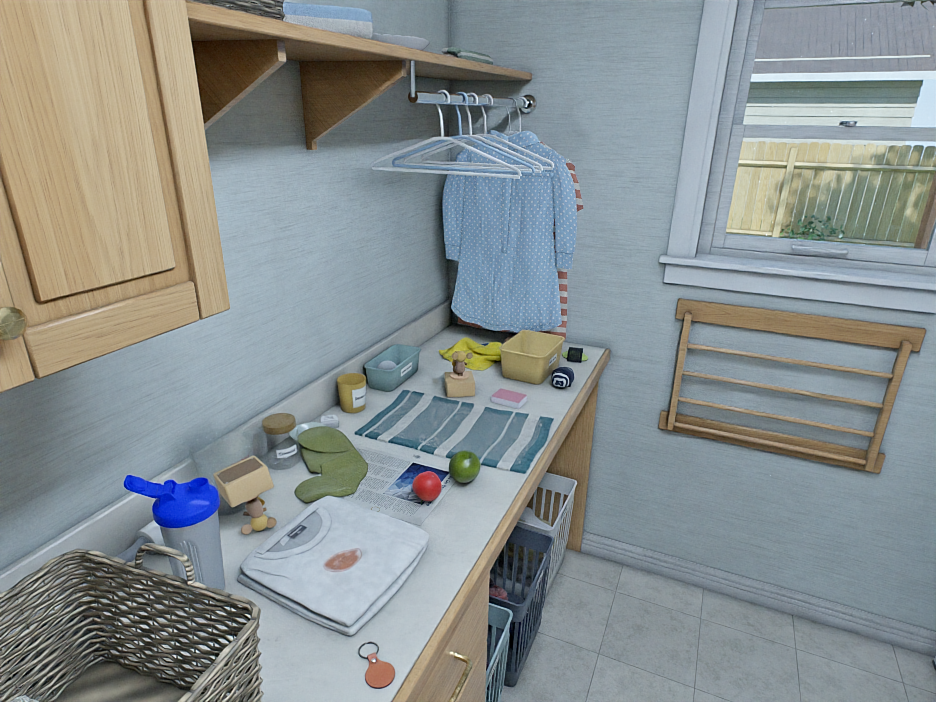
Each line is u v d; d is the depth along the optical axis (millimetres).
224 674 690
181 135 728
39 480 973
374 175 1715
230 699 712
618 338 2109
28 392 934
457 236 2029
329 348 1649
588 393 1844
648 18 1747
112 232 670
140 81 672
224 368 1301
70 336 643
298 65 1360
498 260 1988
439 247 2182
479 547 1147
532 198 1877
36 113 581
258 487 1136
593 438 2283
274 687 865
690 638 2075
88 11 610
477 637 1173
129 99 663
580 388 1820
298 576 1028
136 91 669
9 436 920
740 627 2125
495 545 1155
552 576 2259
